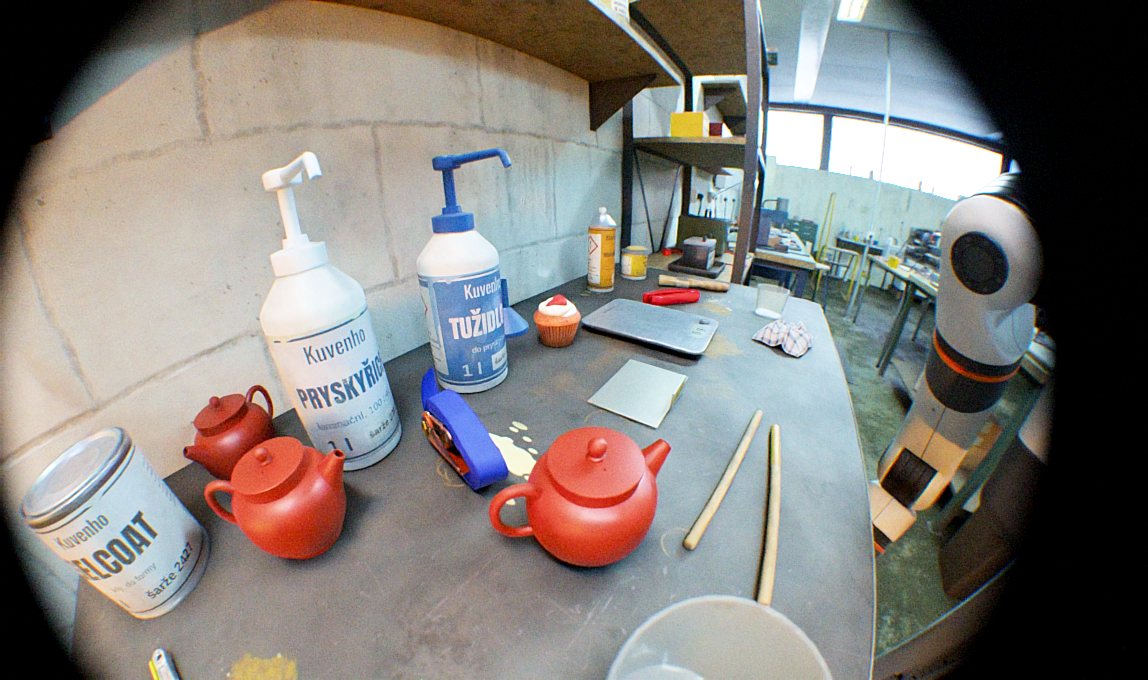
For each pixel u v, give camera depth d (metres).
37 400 0.149
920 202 3.080
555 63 0.575
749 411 0.350
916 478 0.234
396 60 0.361
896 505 0.258
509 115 0.557
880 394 1.614
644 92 0.940
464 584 0.208
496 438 0.346
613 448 0.206
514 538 0.241
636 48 0.474
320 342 0.242
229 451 0.250
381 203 0.438
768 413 0.343
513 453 0.325
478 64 0.461
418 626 0.179
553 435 0.346
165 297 0.256
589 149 0.790
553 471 0.195
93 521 0.109
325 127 0.335
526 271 0.744
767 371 0.424
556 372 0.459
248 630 0.158
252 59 0.230
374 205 0.431
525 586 0.205
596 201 0.890
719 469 0.281
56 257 0.146
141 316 0.238
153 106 0.174
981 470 0.568
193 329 0.291
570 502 0.188
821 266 2.503
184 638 0.137
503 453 0.325
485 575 0.214
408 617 0.185
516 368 0.475
